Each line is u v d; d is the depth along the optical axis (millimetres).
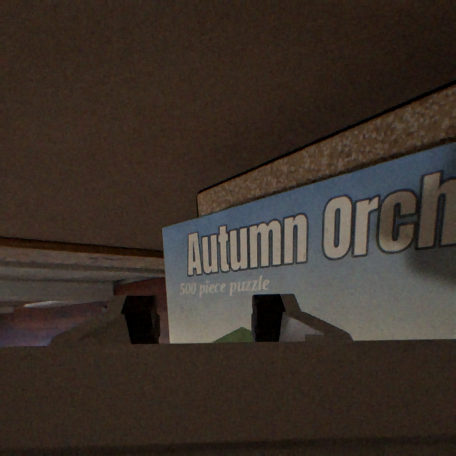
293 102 251
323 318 212
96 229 577
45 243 642
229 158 336
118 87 228
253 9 174
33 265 836
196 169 358
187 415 79
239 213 243
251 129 285
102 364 91
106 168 348
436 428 78
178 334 318
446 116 200
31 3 166
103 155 321
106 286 2079
